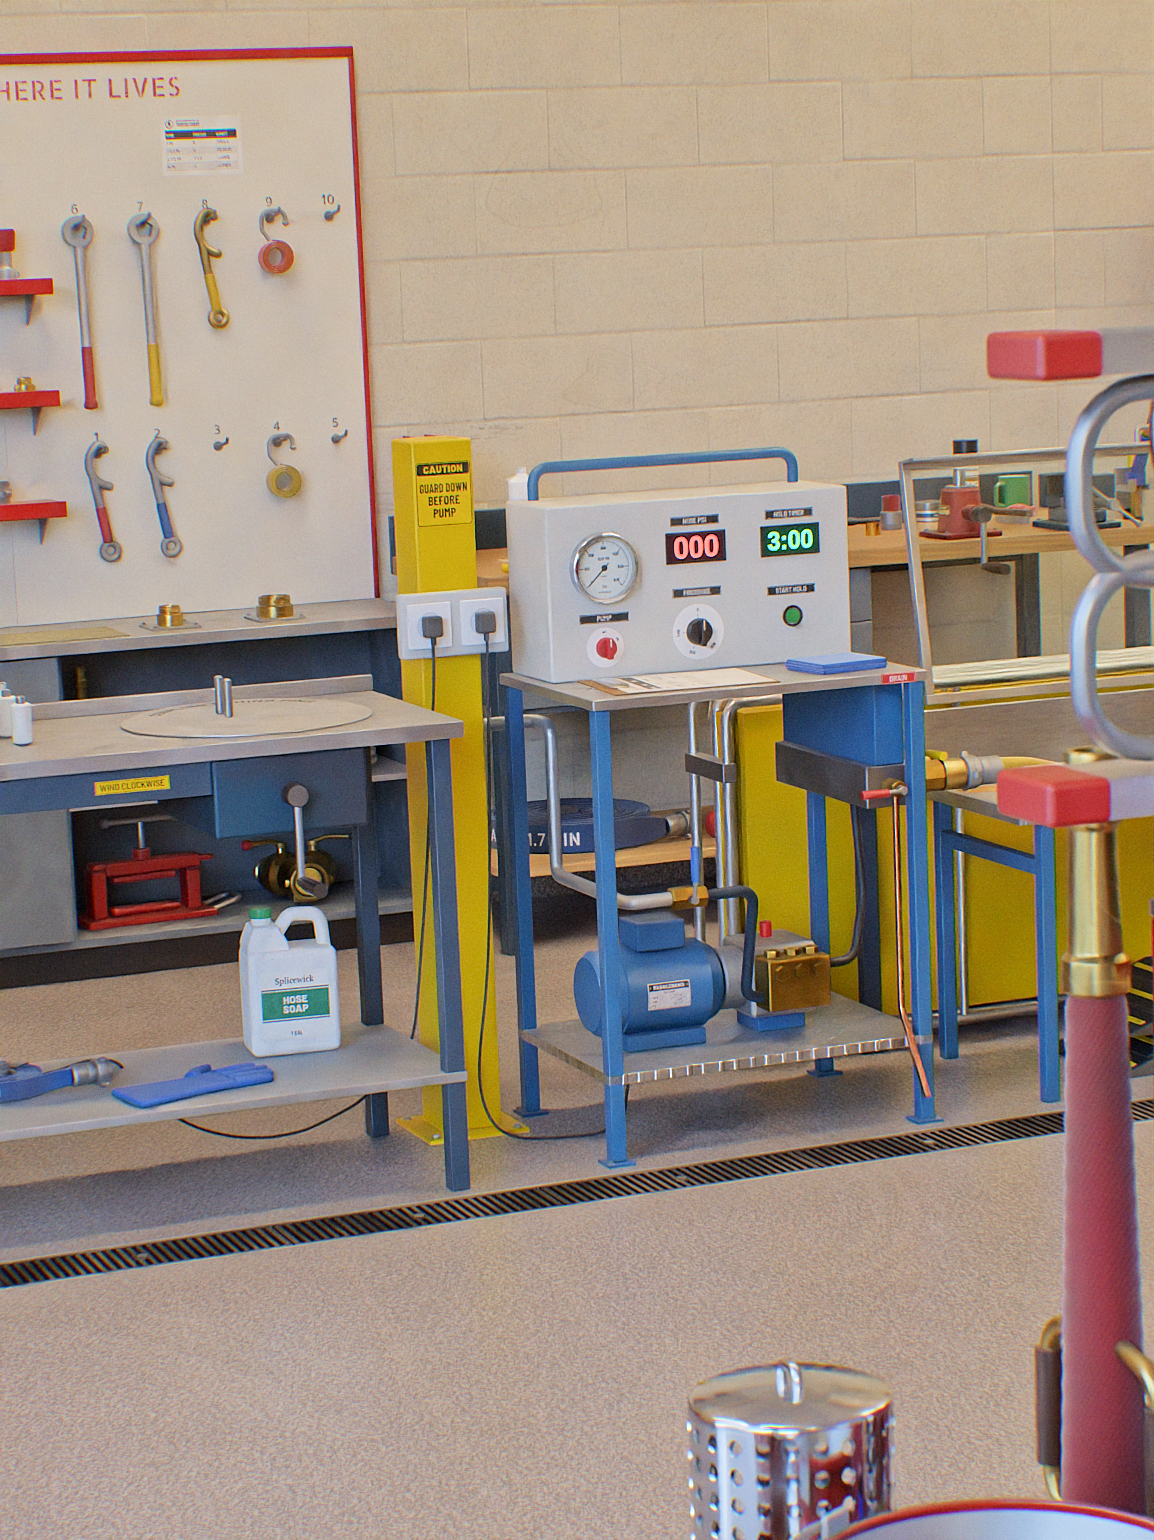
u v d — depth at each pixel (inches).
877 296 374.47
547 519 266.57
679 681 265.59
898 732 270.10
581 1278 236.35
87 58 340.17
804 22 367.67
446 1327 227.08
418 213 355.14
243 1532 192.88
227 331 348.65
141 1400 215.31
